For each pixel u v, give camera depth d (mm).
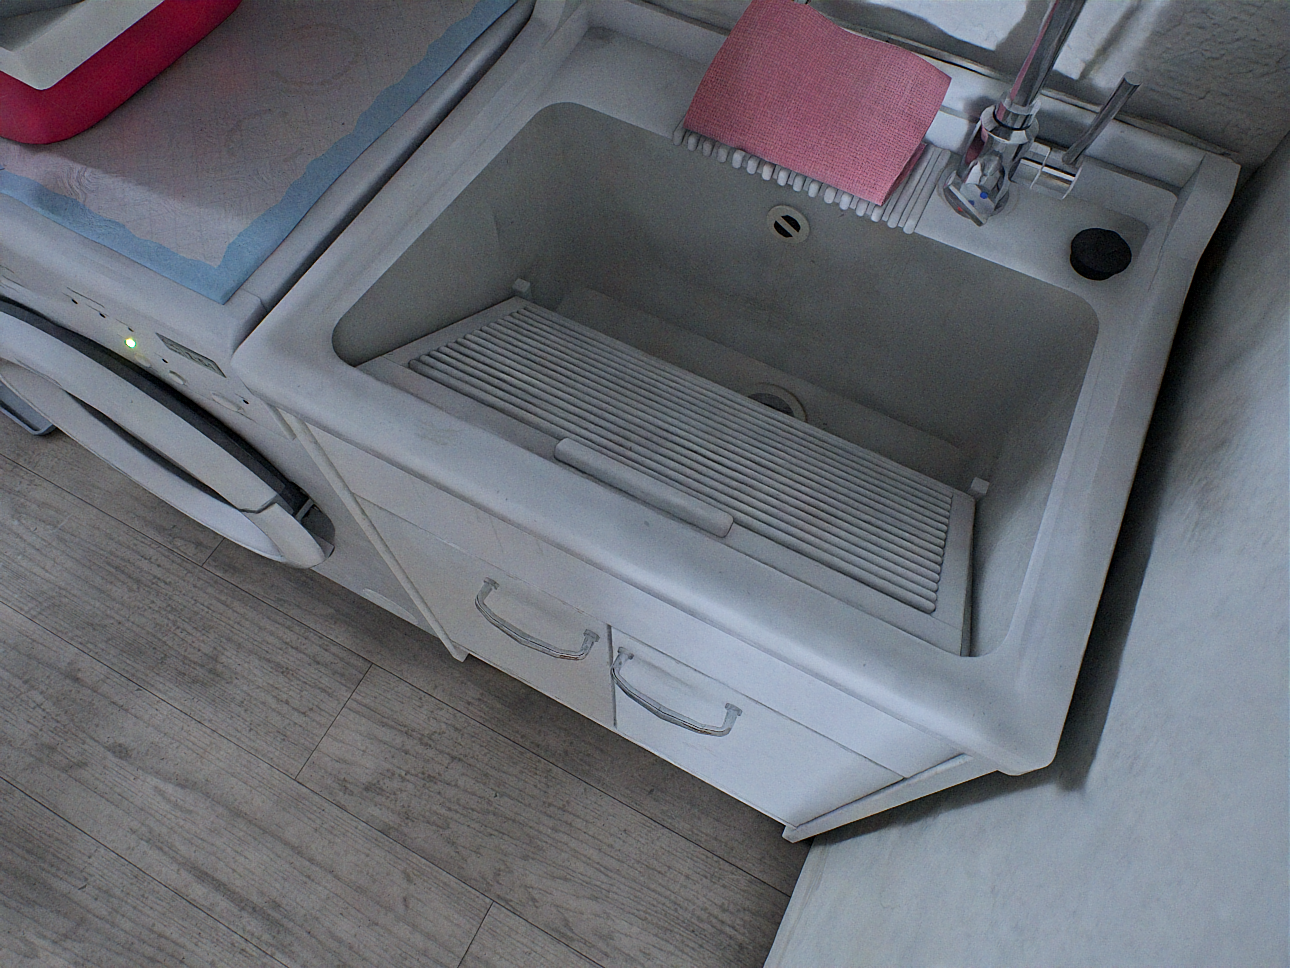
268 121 702
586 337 811
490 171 737
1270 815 327
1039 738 490
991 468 782
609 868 1226
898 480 747
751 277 843
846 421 899
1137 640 507
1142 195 698
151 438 830
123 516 1463
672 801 1268
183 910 1193
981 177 653
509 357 736
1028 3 673
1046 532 565
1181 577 490
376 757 1290
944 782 632
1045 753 486
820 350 877
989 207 661
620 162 806
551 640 903
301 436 703
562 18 768
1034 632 525
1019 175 670
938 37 729
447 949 1176
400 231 670
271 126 700
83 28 505
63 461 1509
